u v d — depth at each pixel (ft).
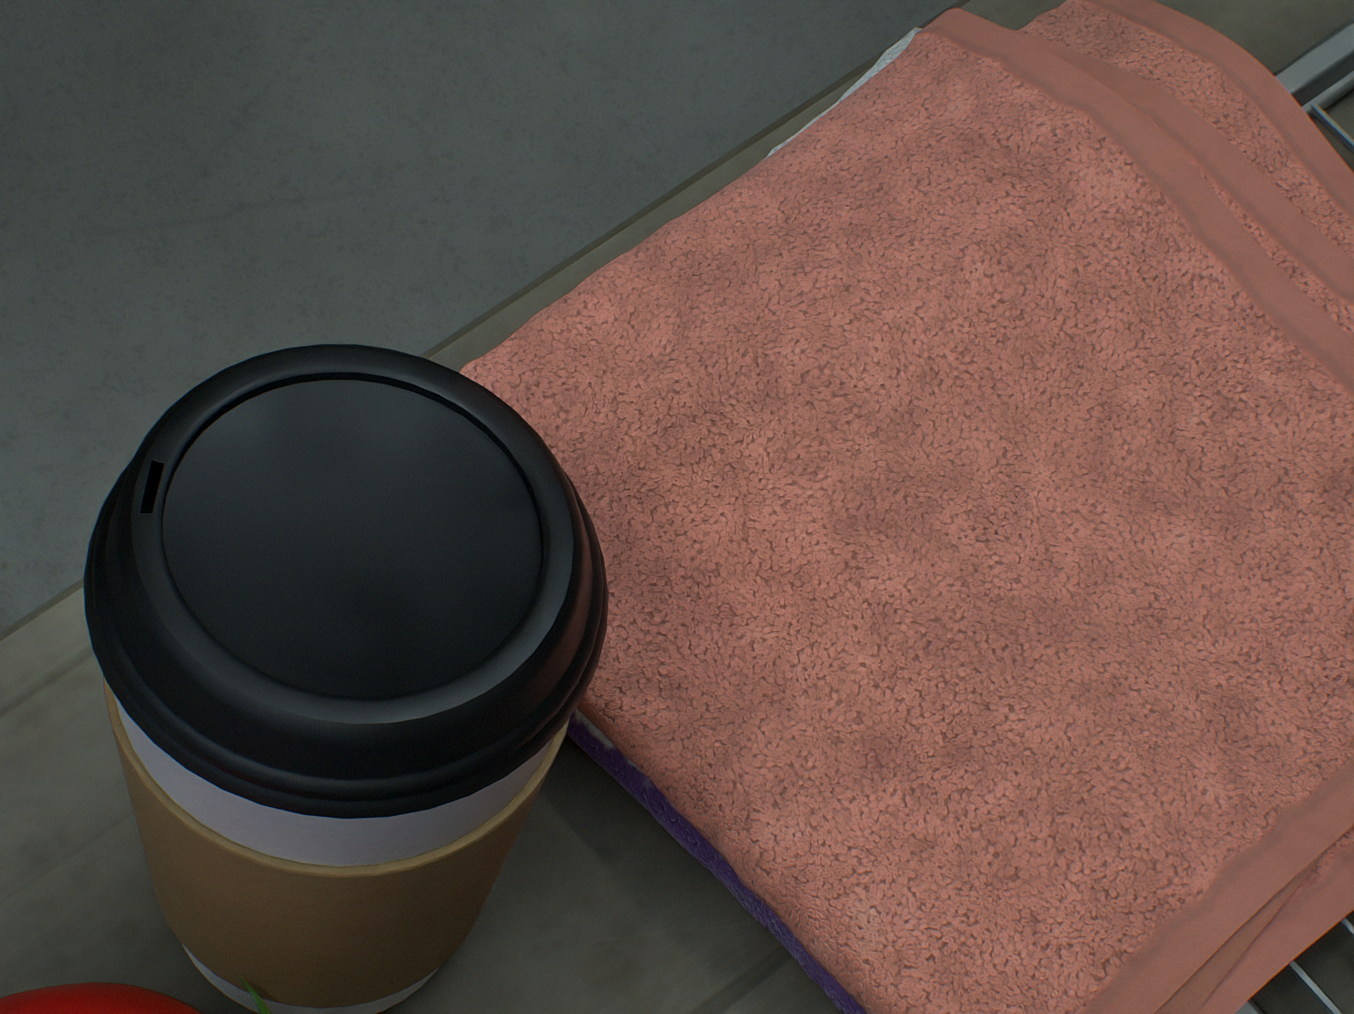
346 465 1.422
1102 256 1.782
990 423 1.742
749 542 1.704
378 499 1.416
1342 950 1.714
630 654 1.688
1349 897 1.656
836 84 1.940
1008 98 1.838
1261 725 1.681
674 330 1.766
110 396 5.013
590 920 1.706
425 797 1.382
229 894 1.489
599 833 1.727
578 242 5.163
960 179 1.800
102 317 5.072
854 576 1.690
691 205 1.895
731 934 1.705
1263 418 1.765
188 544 1.387
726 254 1.793
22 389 5.012
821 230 1.793
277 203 5.172
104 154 5.199
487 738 1.382
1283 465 1.753
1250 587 1.720
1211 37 1.884
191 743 1.373
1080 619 1.695
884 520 1.702
